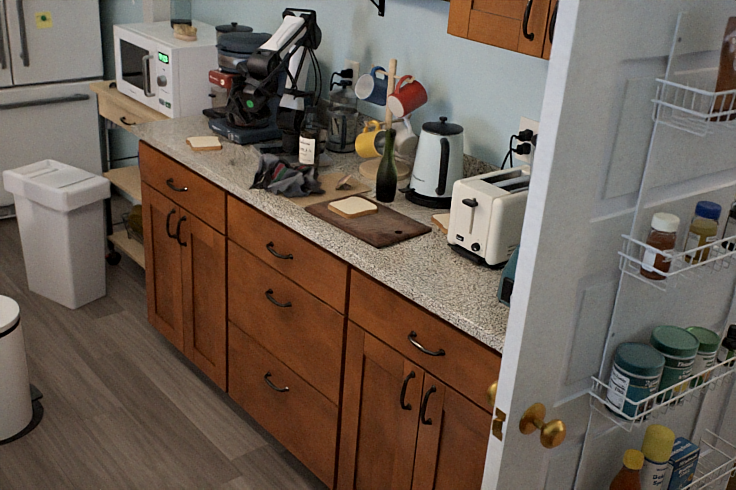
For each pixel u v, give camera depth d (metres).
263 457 2.687
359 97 2.489
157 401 2.923
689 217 1.459
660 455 1.597
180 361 3.164
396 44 2.636
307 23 2.422
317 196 2.346
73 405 2.870
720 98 1.258
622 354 1.436
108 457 2.637
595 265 1.343
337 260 2.119
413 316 1.932
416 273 1.947
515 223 1.965
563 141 1.174
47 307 3.466
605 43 1.145
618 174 1.290
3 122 3.965
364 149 2.468
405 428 2.057
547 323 1.326
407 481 2.102
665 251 1.316
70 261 3.361
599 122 1.205
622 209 1.343
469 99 2.447
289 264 2.303
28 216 3.394
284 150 2.614
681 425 1.784
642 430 1.683
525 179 2.053
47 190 3.230
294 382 2.431
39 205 3.324
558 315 1.336
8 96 3.936
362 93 2.519
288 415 2.505
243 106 2.447
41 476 2.537
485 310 1.804
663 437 1.591
